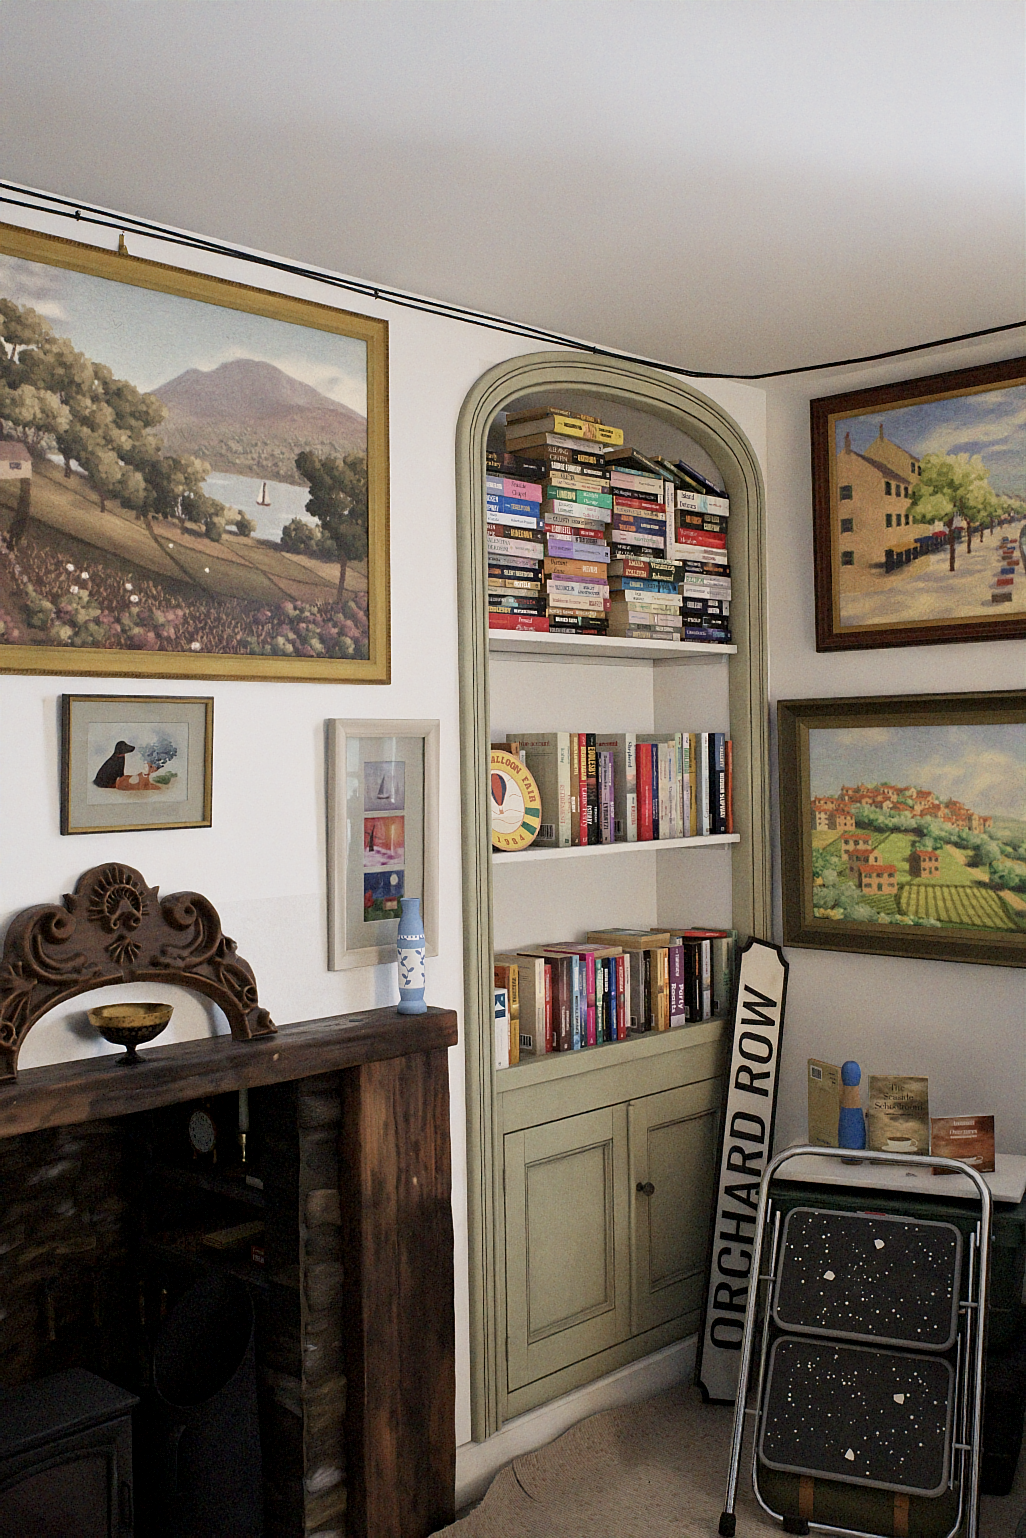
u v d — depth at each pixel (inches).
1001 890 139.64
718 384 151.51
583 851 137.61
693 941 151.98
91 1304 125.31
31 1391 107.90
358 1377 112.16
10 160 93.94
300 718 113.86
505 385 128.80
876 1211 127.60
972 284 122.29
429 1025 115.67
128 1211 127.22
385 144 92.40
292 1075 106.29
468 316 126.65
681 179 98.82
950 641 141.96
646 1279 143.36
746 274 118.79
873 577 148.34
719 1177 145.63
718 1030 151.05
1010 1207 126.28
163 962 101.91
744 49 80.62
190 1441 107.17
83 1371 111.29
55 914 96.96
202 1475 107.11
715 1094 151.26
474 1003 125.44
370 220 105.48
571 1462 130.66
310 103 86.43
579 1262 137.41
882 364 147.36
